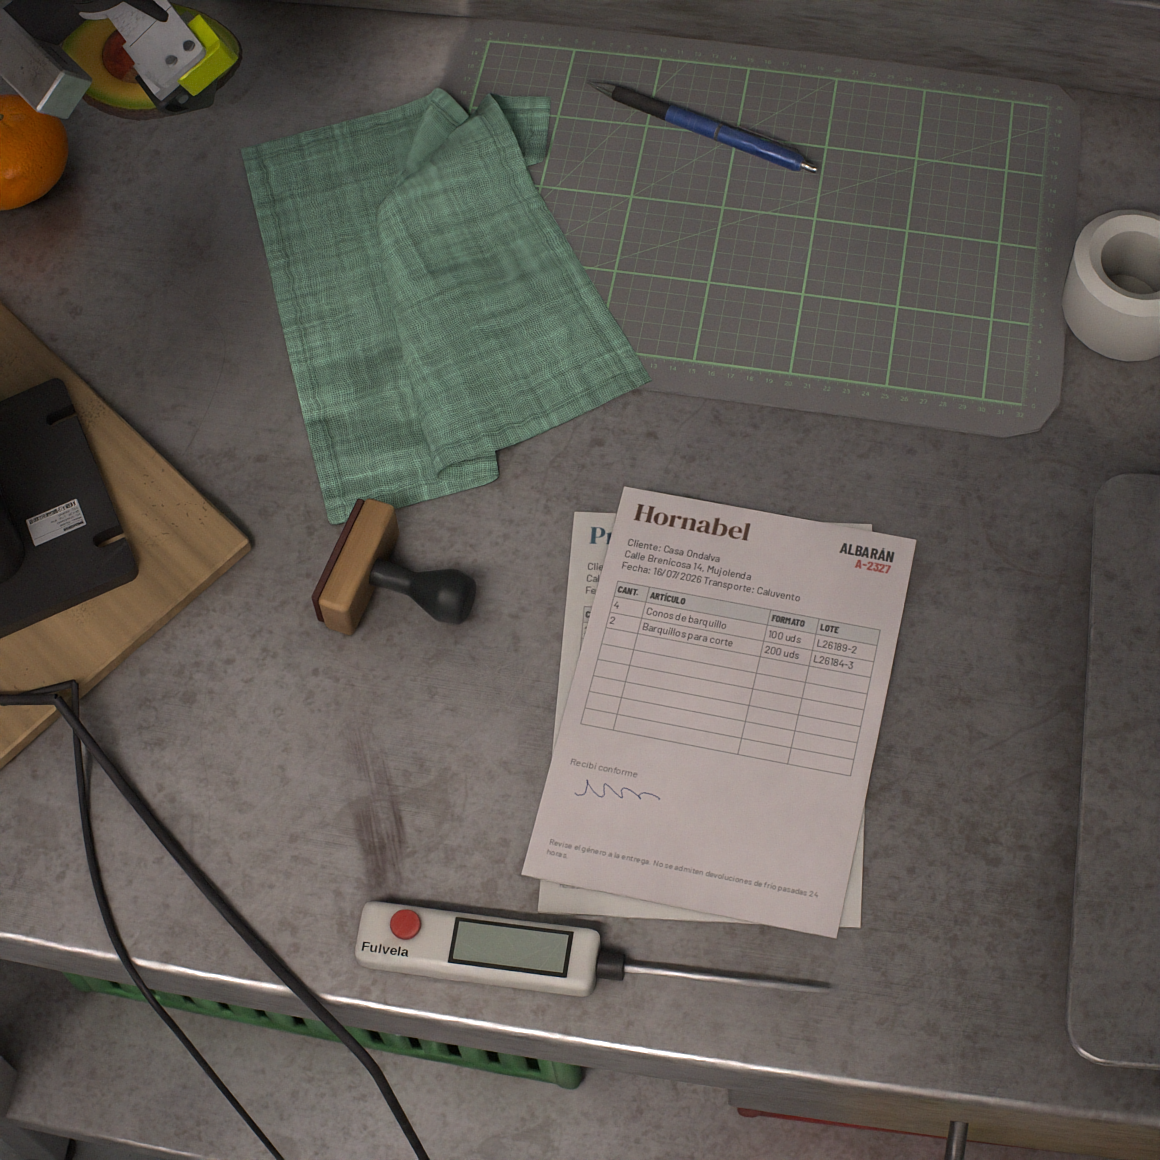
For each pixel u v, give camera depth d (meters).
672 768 1.071
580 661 1.099
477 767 1.080
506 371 1.175
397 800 1.074
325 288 1.213
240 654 1.115
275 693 1.104
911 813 1.056
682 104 1.256
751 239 1.210
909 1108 1.013
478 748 1.085
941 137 1.236
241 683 1.108
